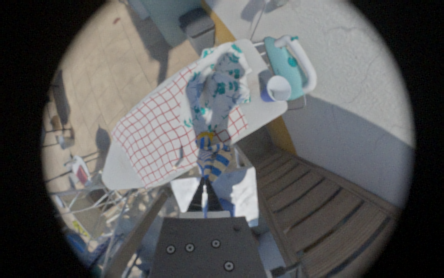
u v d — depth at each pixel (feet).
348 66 0.678
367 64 0.496
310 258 0.845
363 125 0.821
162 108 1.239
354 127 0.953
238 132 1.359
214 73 1.122
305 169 2.244
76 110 3.331
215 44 3.522
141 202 4.563
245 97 1.218
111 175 1.348
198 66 1.136
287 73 1.114
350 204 1.036
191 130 1.317
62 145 3.028
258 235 5.415
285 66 1.087
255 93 1.286
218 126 1.293
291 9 0.749
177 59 3.526
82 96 3.253
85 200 3.085
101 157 3.975
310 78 0.932
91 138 3.740
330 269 0.608
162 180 1.417
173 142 1.328
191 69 1.173
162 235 0.239
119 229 4.908
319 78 1.104
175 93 1.217
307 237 1.095
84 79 3.085
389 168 0.612
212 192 0.531
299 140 2.426
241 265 0.197
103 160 4.023
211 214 0.380
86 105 3.388
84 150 3.799
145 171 1.373
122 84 3.476
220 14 1.891
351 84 0.753
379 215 0.636
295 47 0.846
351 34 0.462
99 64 3.081
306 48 0.989
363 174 1.013
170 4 1.679
